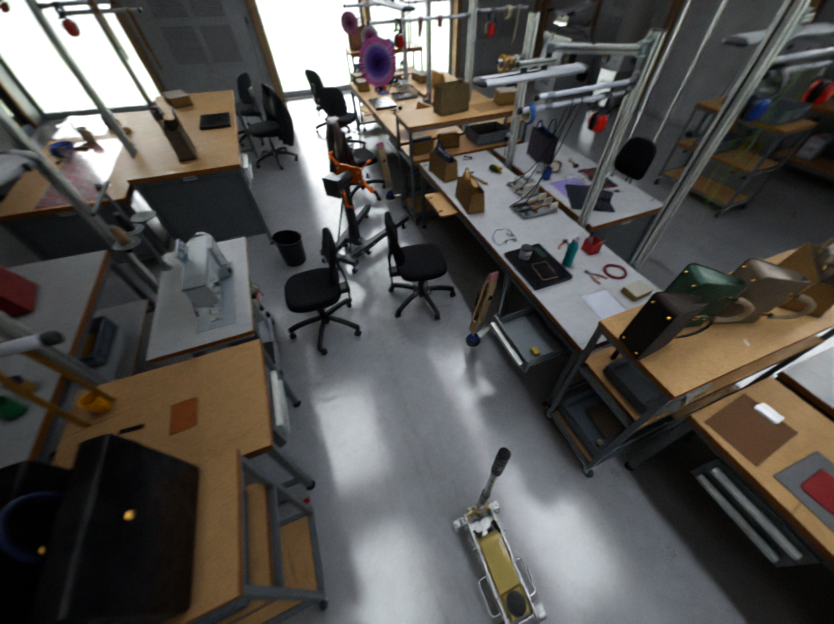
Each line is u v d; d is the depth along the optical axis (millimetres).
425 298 3022
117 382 1748
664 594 1772
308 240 3824
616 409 1663
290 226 4011
